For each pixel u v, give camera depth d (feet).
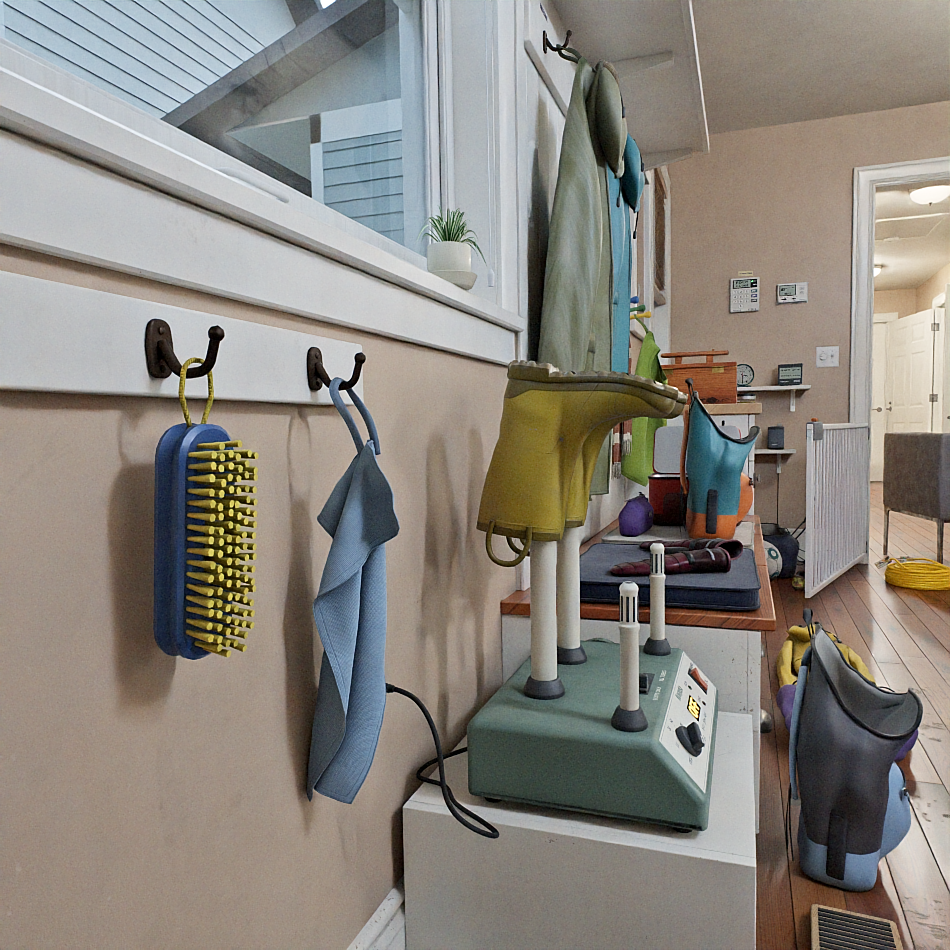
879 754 3.983
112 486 1.770
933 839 4.585
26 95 1.444
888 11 9.851
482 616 4.290
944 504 12.114
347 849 2.837
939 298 26.617
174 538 1.718
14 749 1.536
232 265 2.108
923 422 27.859
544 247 5.403
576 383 3.188
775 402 13.879
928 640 8.738
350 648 2.402
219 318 2.033
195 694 2.043
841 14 9.904
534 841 2.962
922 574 11.353
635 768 2.897
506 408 3.302
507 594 4.742
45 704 1.604
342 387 2.431
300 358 2.405
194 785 2.042
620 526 6.220
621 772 2.916
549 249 4.787
